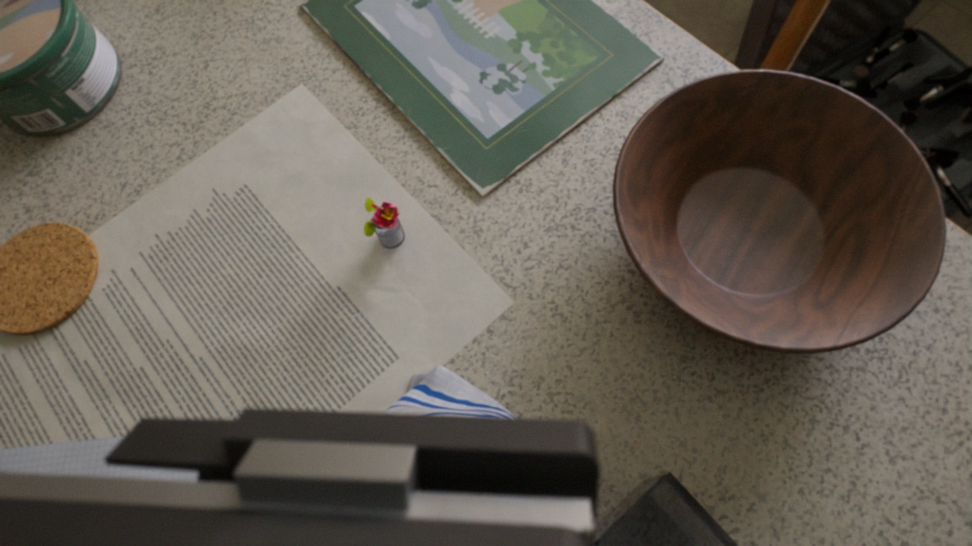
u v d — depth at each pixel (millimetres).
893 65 1368
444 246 493
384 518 76
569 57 551
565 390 442
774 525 399
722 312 410
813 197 470
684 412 431
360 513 77
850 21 1232
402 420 86
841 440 416
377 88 560
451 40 569
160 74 585
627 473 418
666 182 469
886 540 391
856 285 419
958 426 414
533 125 526
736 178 484
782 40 776
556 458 80
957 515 394
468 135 527
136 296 496
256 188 527
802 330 397
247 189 528
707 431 425
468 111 537
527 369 450
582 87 538
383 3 593
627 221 424
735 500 407
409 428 85
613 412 434
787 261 455
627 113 529
